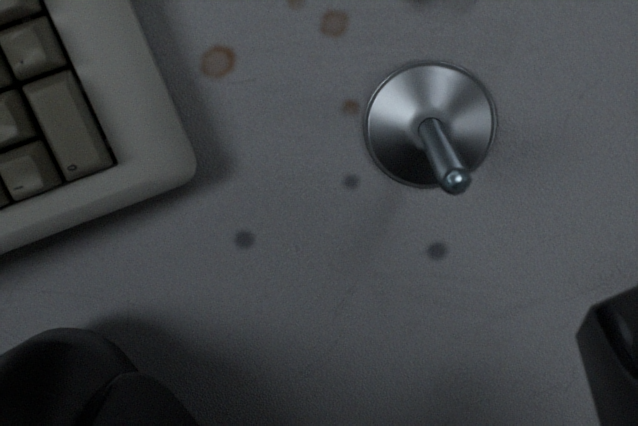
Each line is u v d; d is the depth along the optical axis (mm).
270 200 308
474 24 283
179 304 325
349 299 321
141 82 269
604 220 306
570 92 290
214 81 294
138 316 328
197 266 319
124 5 263
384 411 338
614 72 287
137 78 268
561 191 303
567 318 320
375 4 282
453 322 323
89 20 259
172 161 278
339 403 338
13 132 253
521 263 313
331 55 289
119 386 260
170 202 310
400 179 300
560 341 324
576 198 303
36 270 323
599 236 308
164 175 277
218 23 287
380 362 331
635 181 300
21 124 256
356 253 315
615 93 289
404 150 292
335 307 323
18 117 256
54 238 318
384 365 331
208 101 296
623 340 198
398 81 287
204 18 286
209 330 329
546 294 317
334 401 338
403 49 287
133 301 326
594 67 287
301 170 304
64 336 285
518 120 294
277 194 308
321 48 288
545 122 294
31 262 321
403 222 309
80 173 263
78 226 315
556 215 306
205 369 335
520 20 282
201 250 317
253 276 320
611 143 296
